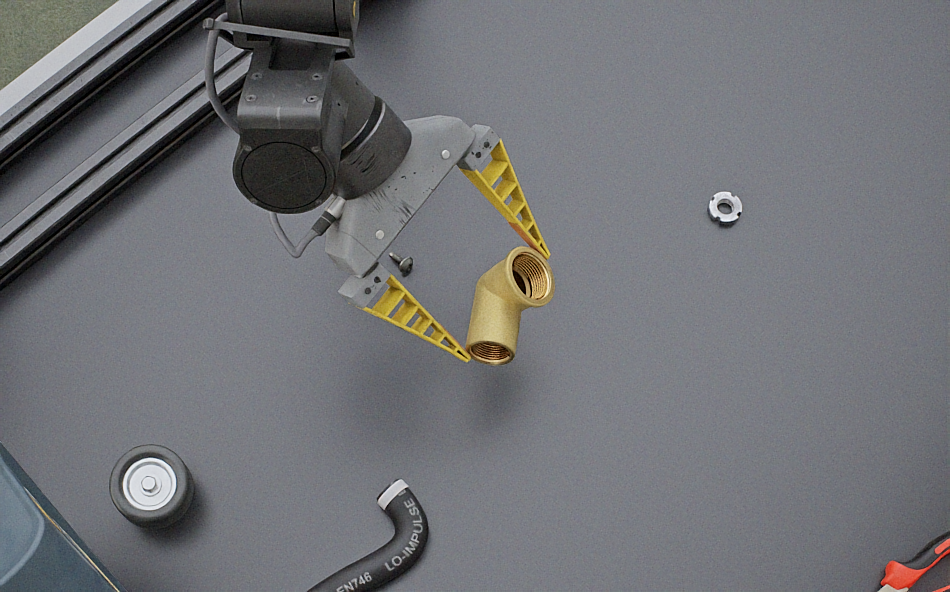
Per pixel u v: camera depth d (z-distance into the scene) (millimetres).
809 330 1092
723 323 1095
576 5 1199
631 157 1146
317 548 1032
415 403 1072
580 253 1116
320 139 776
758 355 1085
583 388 1076
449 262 1113
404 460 1056
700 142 1151
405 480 1051
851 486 1047
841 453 1057
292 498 1046
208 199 1133
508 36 1187
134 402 1072
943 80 1174
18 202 1134
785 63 1179
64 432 1063
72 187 1108
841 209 1130
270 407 1071
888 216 1128
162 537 1035
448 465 1055
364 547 1033
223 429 1065
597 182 1138
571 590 1021
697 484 1049
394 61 1179
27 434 1063
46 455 1057
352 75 854
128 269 1112
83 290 1105
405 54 1181
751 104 1164
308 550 1032
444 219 1126
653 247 1118
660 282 1107
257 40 809
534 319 1096
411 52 1182
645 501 1044
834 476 1050
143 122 1125
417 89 1169
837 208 1130
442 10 1197
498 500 1045
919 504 1042
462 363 1083
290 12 781
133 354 1086
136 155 1114
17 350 1087
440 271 1110
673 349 1087
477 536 1035
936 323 1094
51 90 1138
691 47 1184
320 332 1093
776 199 1133
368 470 1053
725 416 1068
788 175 1141
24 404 1071
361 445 1060
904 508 1041
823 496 1045
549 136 1153
